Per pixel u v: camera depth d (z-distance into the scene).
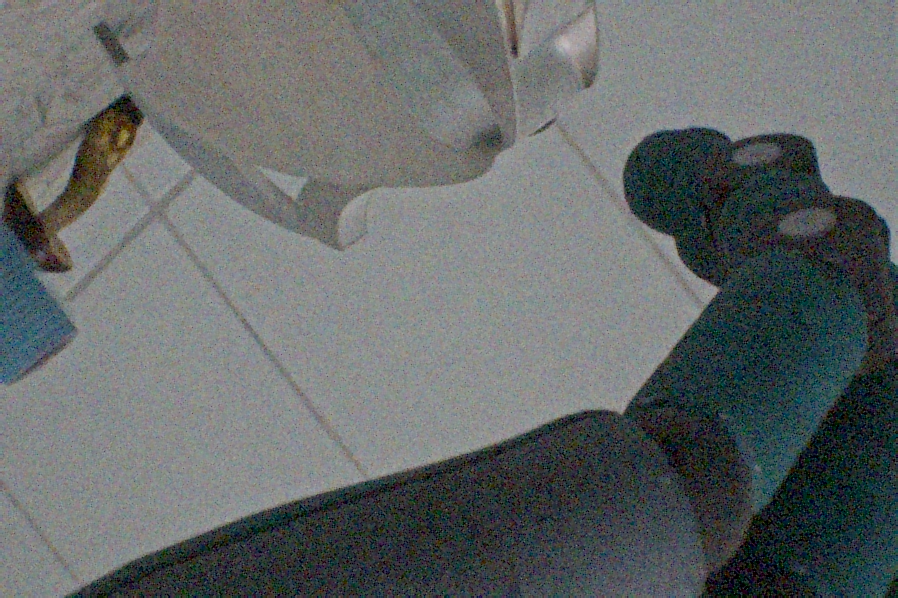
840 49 0.847
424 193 0.965
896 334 0.223
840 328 0.211
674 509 0.186
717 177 0.238
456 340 0.985
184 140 0.653
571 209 0.931
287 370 1.039
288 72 0.587
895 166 0.853
